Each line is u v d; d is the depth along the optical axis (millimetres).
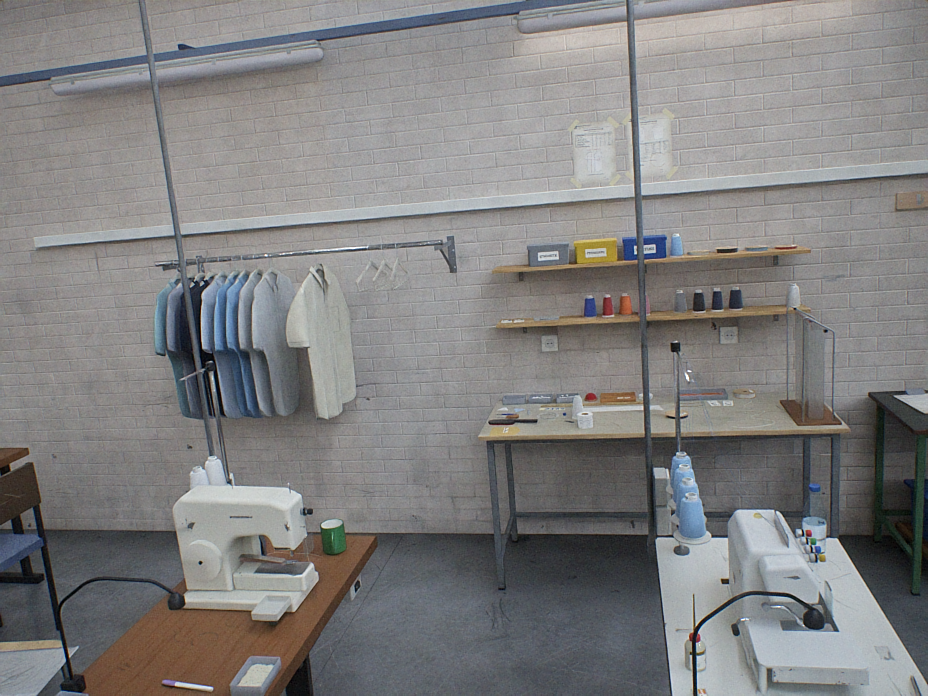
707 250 3665
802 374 3235
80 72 4022
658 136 3689
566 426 3534
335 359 3905
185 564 2242
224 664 1955
